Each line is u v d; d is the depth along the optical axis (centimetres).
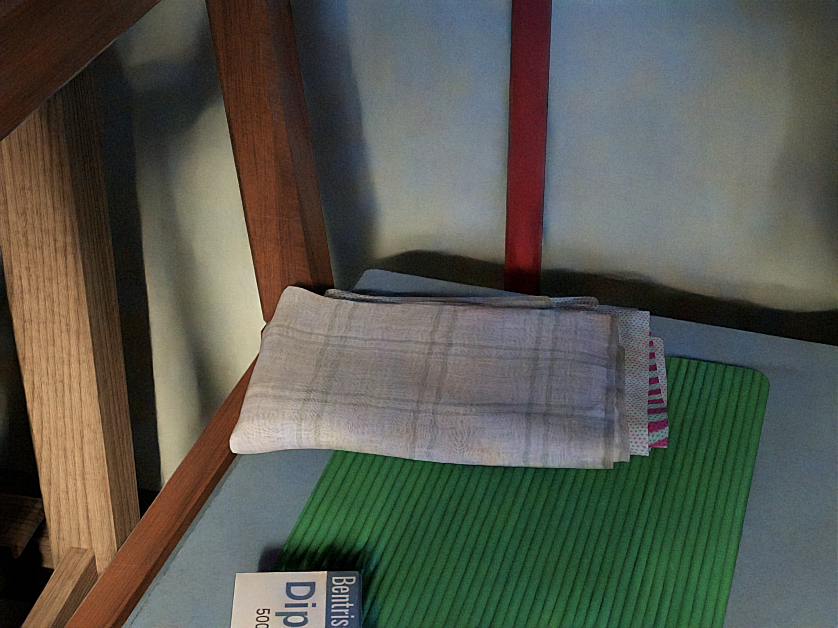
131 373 119.7
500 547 70.7
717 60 97.8
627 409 76.2
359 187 107.6
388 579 69.1
